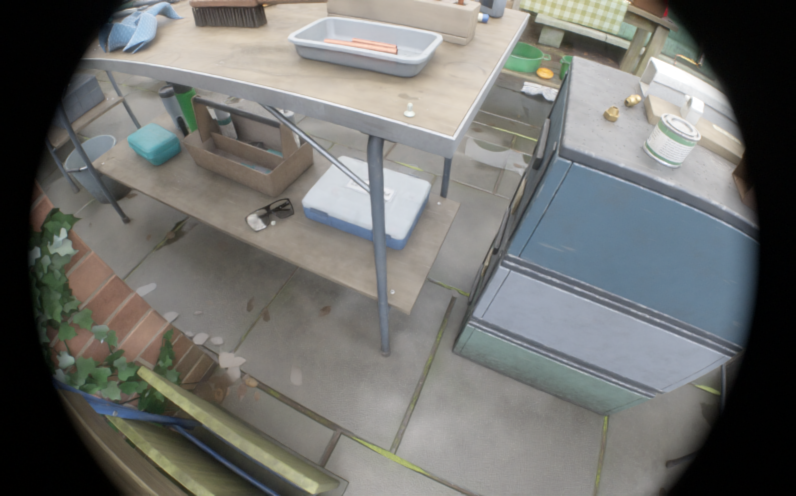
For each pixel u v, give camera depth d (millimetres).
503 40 523
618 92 536
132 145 1123
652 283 503
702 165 414
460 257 1308
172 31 525
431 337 1091
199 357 917
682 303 501
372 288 854
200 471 559
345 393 967
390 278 876
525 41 3001
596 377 791
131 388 680
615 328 623
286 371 998
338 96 366
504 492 814
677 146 375
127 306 631
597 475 838
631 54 1760
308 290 1181
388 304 837
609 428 919
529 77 1840
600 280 552
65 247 446
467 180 1607
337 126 1853
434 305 1166
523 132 1915
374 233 594
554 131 545
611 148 415
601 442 895
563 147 416
